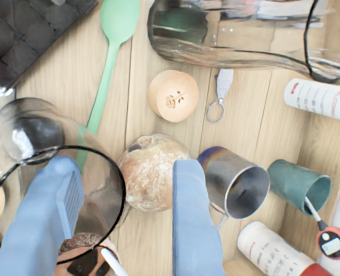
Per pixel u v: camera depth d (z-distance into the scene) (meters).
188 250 0.139
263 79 0.458
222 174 0.389
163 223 0.443
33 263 0.140
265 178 0.413
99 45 0.318
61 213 0.181
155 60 0.356
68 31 0.299
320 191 0.509
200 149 0.436
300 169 0.494
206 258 0.136
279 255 0.479
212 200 0.411
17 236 0.152
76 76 0.316
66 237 0.190
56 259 0.173
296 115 0.525
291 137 0.537
